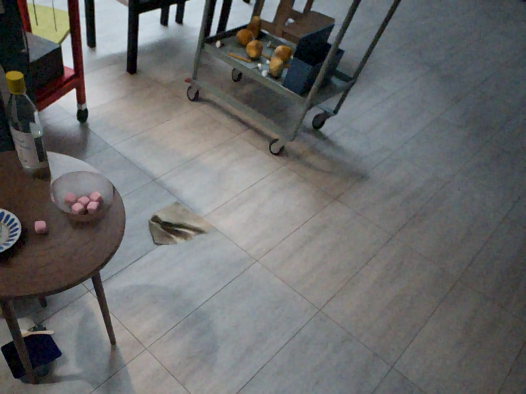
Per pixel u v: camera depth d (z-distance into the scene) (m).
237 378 1.072
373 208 1.535
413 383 1.118
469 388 1.127
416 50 2.435
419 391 1.106
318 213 1.486
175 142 1.647
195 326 1.151
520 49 2.620
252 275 1.282
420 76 2.235
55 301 1.151
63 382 1.017
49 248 0.570
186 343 1.117
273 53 1.671
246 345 1.133
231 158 1.624
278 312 1.209
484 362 1.183
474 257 1.437
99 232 0.597
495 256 1.451
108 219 0.614
